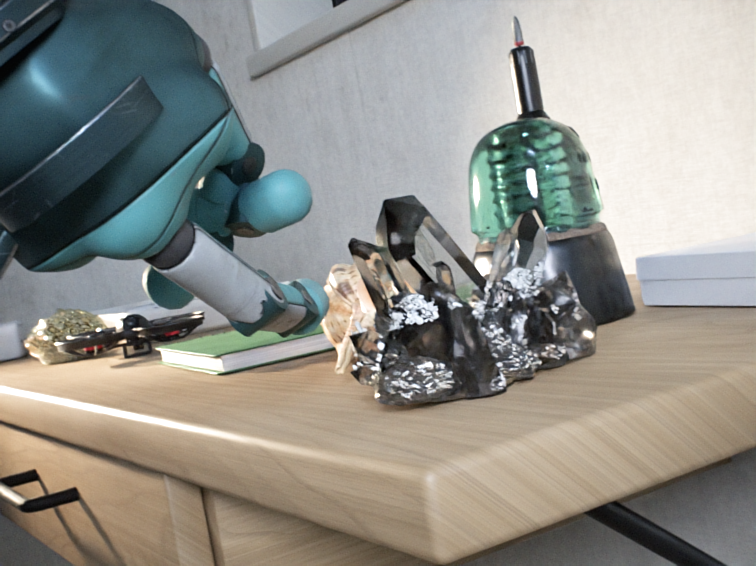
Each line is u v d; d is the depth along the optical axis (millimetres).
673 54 714
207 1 1332
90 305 1519
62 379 751
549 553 928
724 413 348
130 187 332
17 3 310
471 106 912
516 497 305
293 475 363
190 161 344
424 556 299
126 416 521
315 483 350
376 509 317
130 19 343
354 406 414
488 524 300
